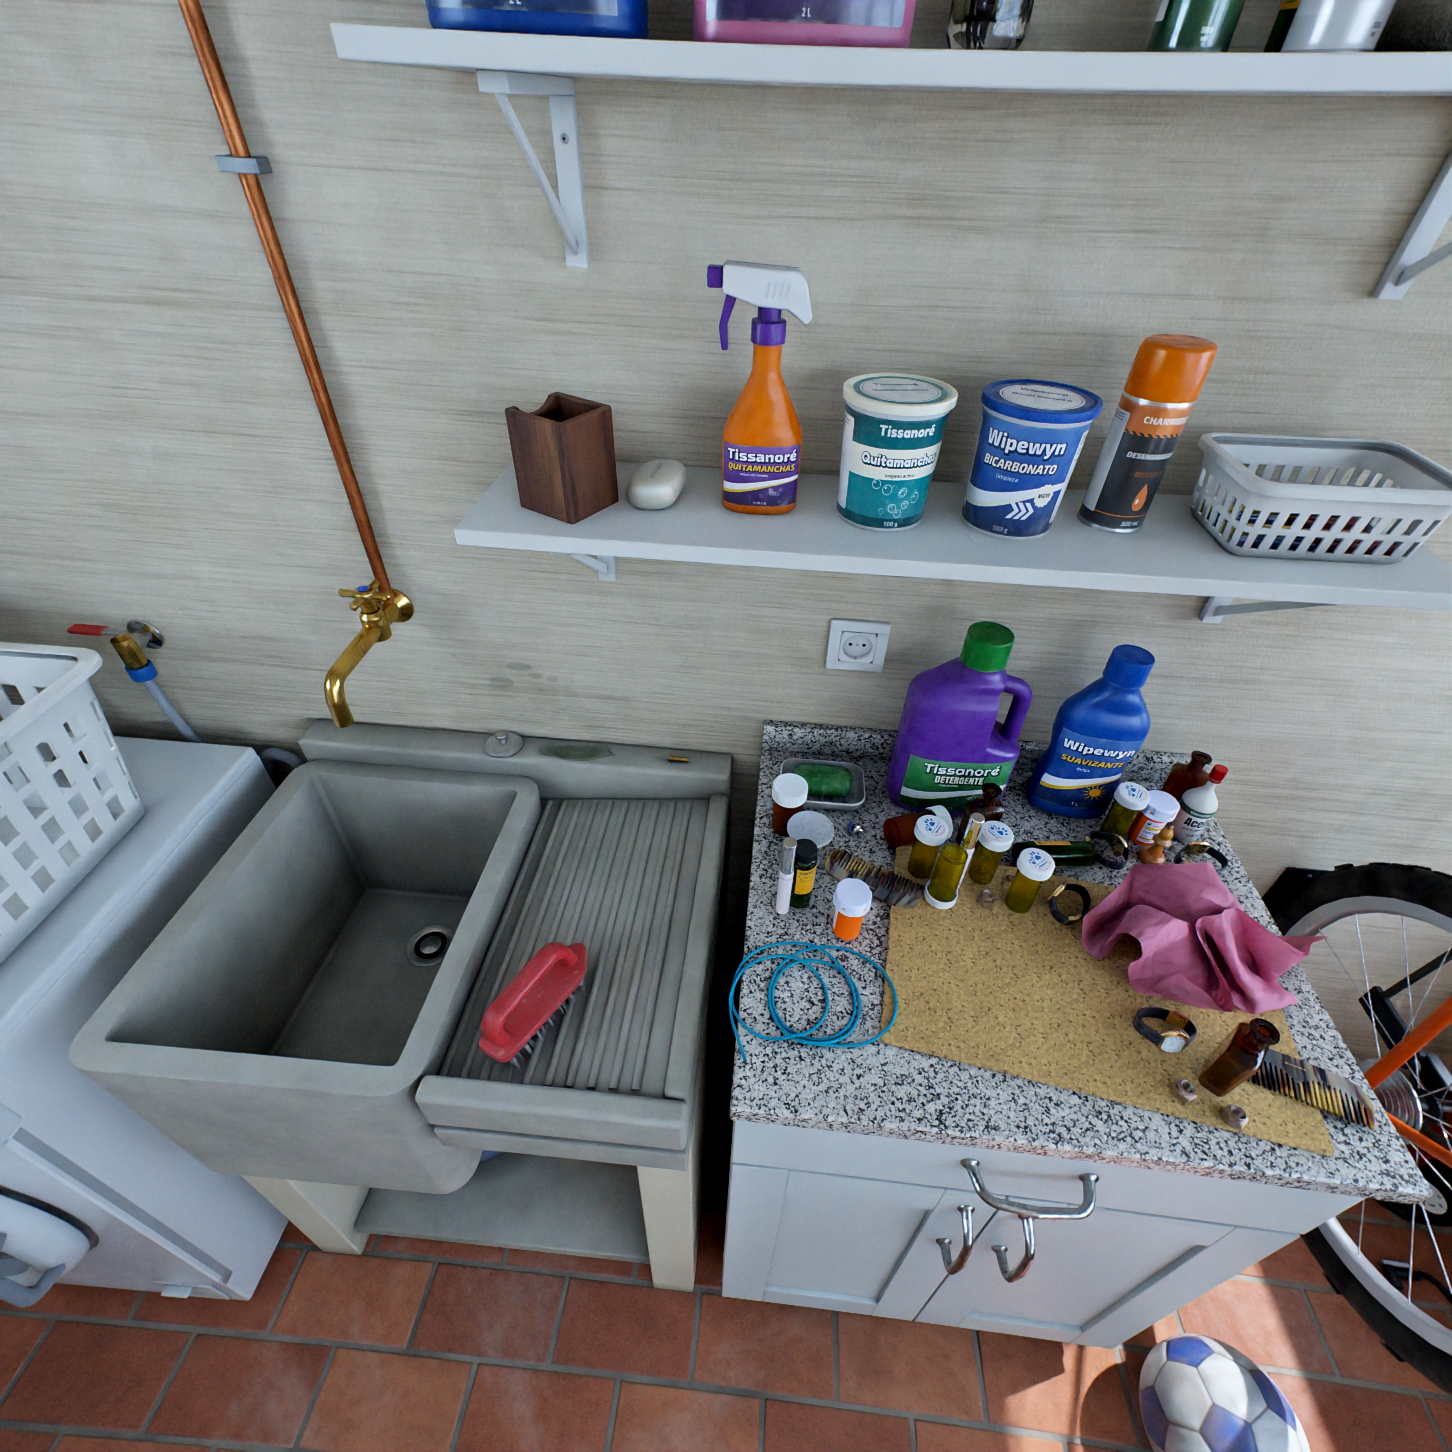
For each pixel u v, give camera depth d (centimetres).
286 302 79.5
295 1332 130.4
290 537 100.5
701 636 104.7
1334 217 68.9
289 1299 133.8
